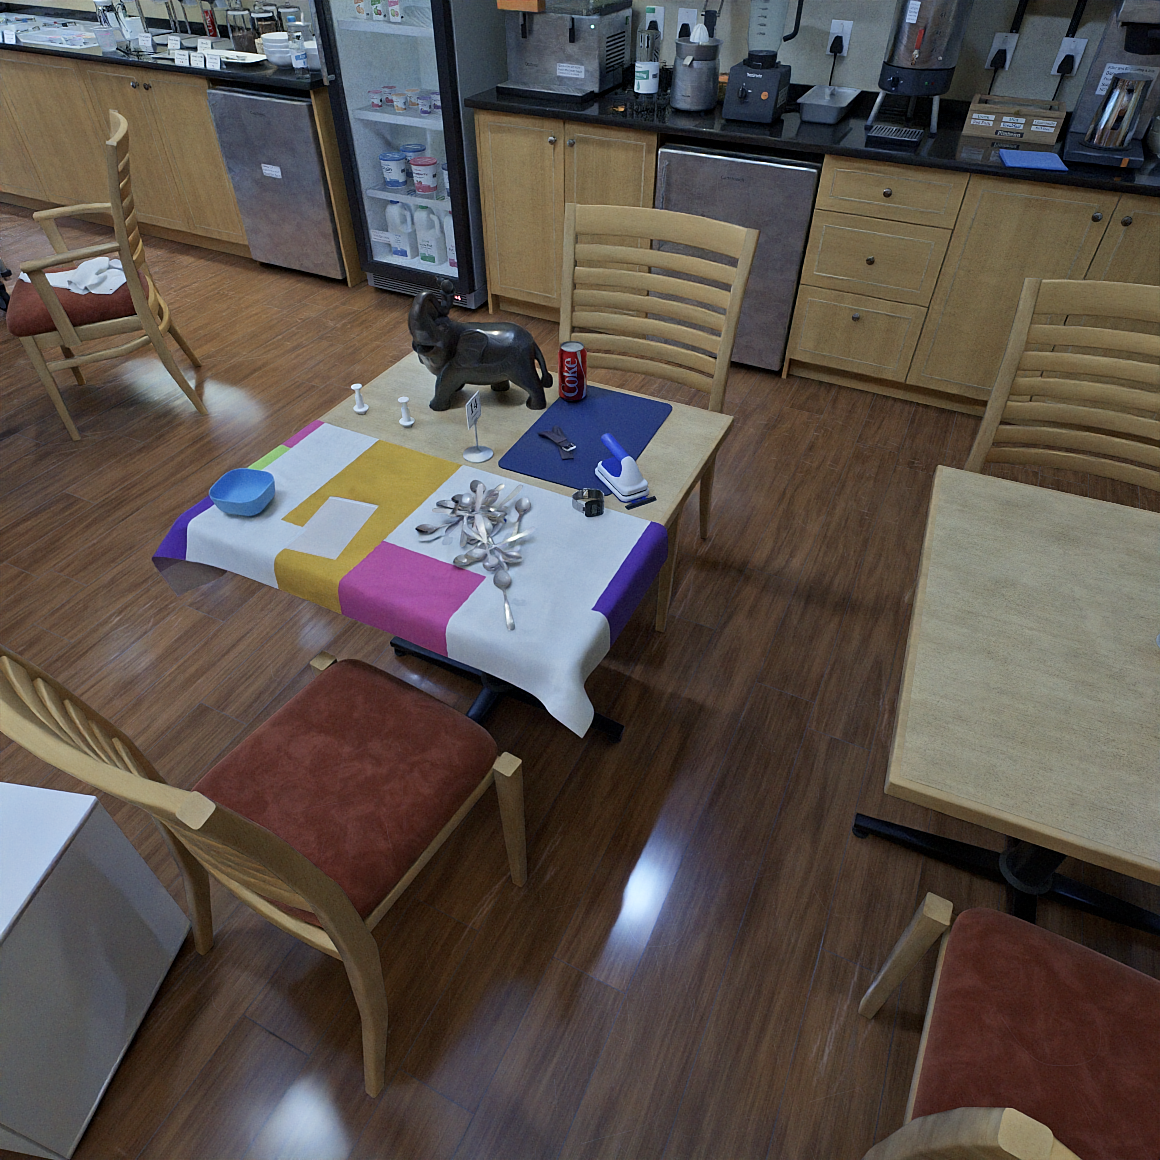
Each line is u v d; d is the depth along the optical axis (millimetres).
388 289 3855
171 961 1508
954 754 1054
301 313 3720
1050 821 981
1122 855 948
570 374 1672
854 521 2581
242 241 4082
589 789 1830
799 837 1744
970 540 1391
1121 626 1236
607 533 1394
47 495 2651
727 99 2826
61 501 2627
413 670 2094
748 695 2040
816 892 1652
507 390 1767
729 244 1915
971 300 2775
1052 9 2680
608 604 1260
